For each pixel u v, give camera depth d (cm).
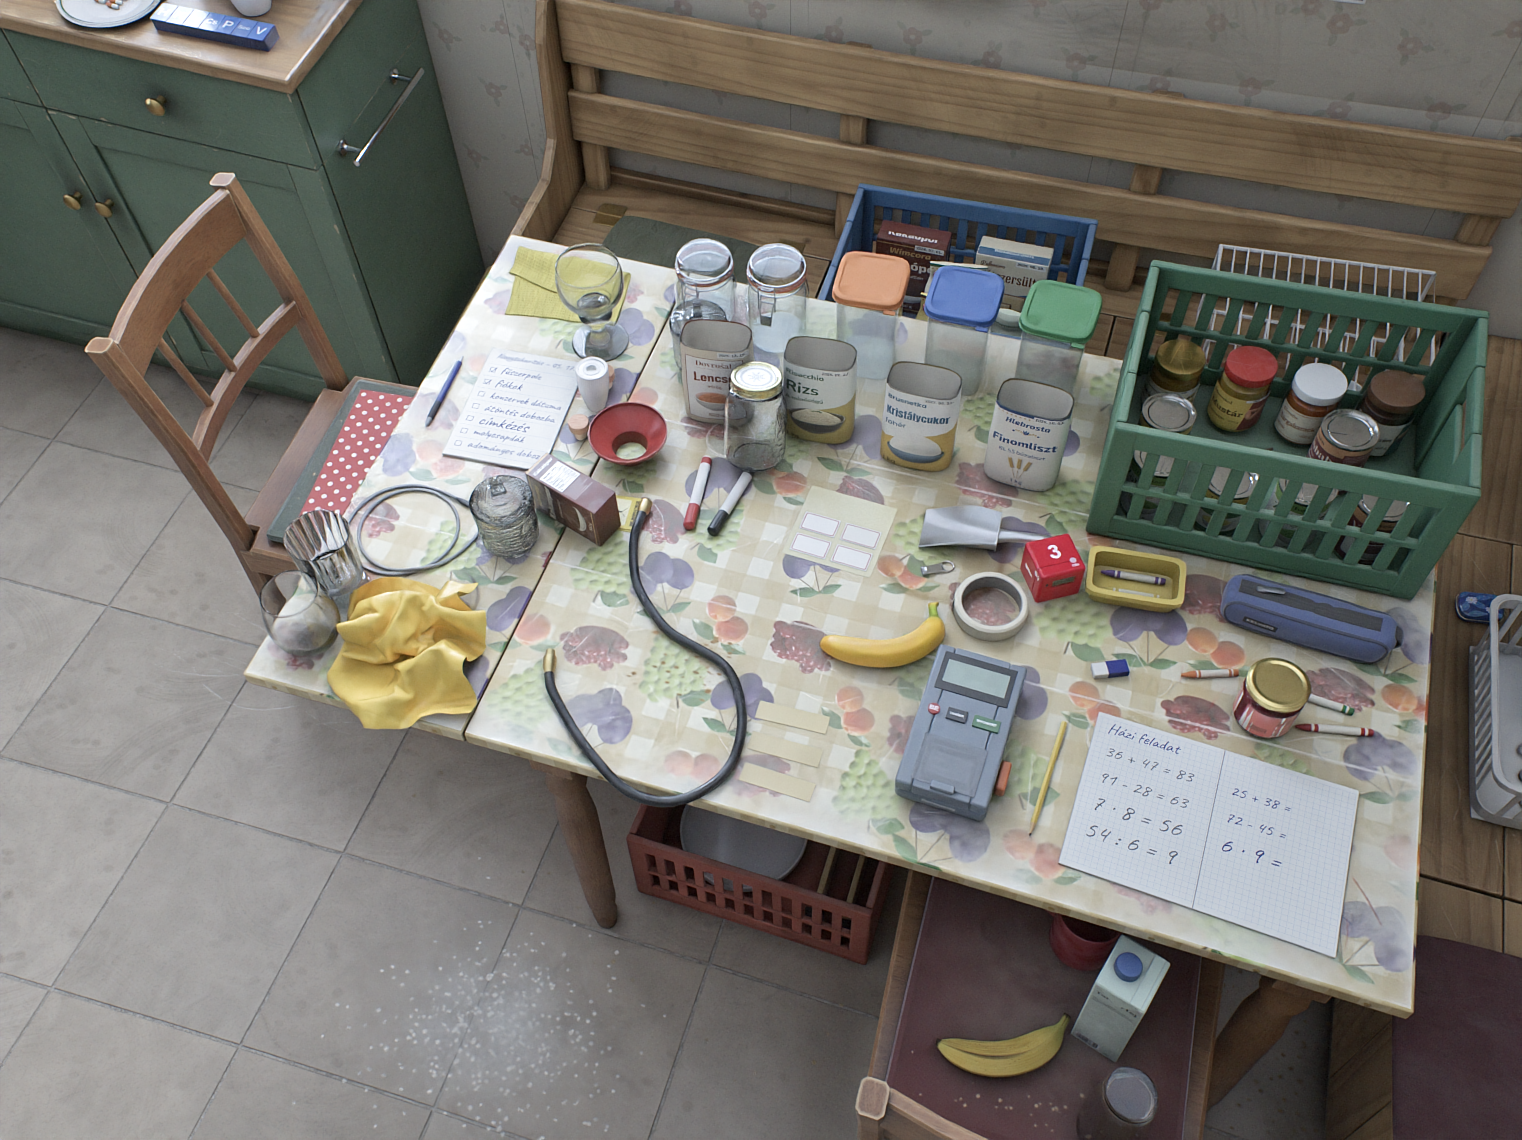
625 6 245.0
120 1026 233.4
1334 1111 210.6
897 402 188.9
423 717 178.0
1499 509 227.6
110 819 254.1
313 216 253.4
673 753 174.1
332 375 247.5
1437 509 170.3
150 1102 226.6
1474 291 243.2
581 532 192.5
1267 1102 221.9
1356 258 237.5
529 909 242.1
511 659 182.5
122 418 307.8
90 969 239.0
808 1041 228.1
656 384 209.2
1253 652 180.2
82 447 303.7
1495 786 200.4
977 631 181.0
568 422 201.1
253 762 259.6
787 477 198.5
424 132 275.1
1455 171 221.7
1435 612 217.1
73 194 270.4
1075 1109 175.3
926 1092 176.7
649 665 181.4
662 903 241.8
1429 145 219.8
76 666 272.5
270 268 228.7
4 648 275.2
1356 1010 210.6
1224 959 159.1
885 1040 182.5
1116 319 253.8
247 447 302.4
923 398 186.6
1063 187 243.4
